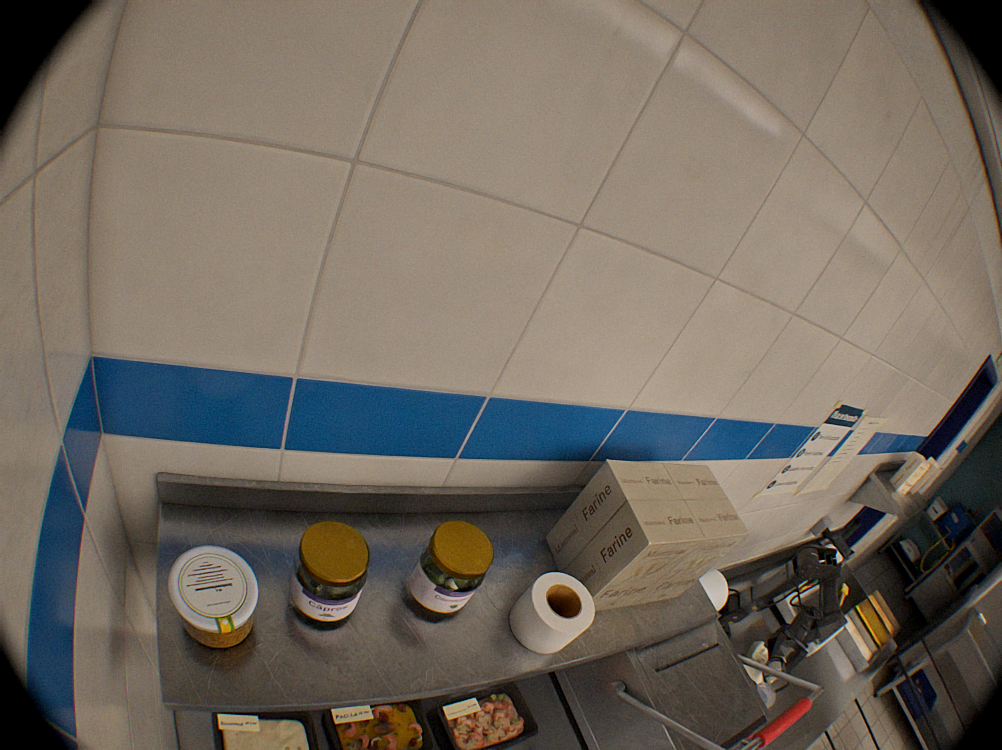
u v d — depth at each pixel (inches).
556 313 19.21
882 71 15.15
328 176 12.69
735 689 33.99
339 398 18.30
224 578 14.66
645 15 11.92
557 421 23.79
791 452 38.88
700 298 21.44
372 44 10.51
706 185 17.24
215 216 12.05
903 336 33.82
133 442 15.77
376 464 21.49
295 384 17.12
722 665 35.72
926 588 134.88
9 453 6.55
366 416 19.40
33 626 6.56
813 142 17.17
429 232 15.11
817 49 13.88
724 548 23.62
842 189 19.65
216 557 15.08
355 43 10.33
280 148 11.57
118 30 7.13
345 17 9.72
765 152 16.90
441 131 12.96
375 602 19.46
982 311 41.34
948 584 126.69
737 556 55.85
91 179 9.44
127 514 17.97
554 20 11.47
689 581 25.44
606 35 12.17
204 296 13.51
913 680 93.18
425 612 20.12
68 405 10.69
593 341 20.95
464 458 23.28
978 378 81.96
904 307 30.44
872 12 12.77
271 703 14.04
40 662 6.40
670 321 21.78
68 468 10.71
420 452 21.95
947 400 58.72
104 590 13.61
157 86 8.80
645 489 22.62
